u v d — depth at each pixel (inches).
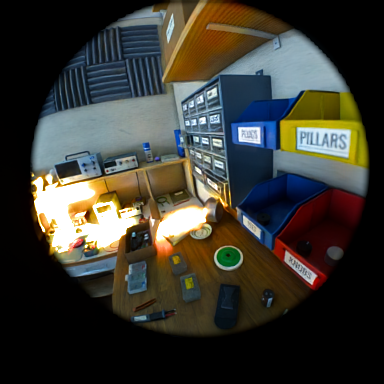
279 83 13.15
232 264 18.08
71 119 40.49
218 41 12.31
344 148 4.42
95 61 37.75
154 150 52.09
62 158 41.88
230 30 10.30
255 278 16.08
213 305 13.89
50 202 41.55
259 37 11.90
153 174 53.95
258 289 14.74
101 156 41.76
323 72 9.16
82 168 36.63
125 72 42.50
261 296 13.92
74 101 38.34
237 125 10.10
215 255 19.93
